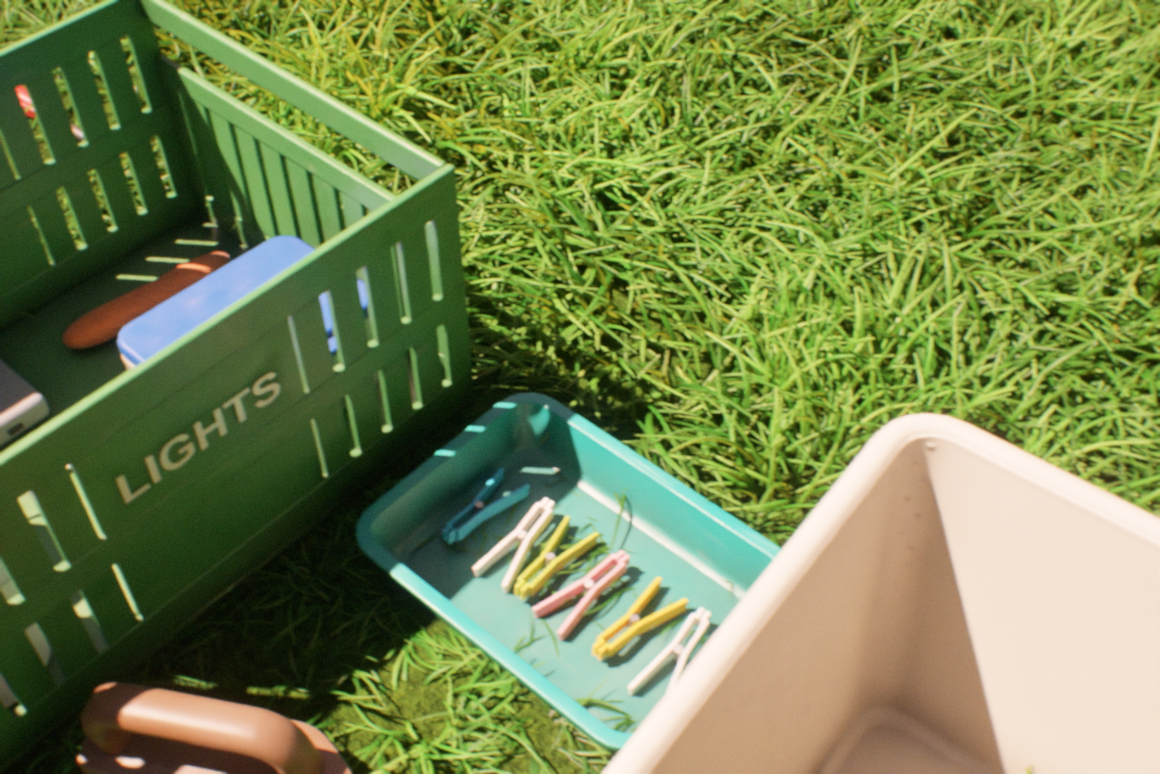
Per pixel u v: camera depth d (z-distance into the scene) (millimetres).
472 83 1181
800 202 1100
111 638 787
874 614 729
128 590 781
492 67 1194
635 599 849
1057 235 1020
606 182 1104
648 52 1182
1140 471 903
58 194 1122
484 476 915
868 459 643
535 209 1044
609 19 1276
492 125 1180
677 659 811
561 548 878
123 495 729
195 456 762
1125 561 629
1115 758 697
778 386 957
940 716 765
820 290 1048
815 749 734
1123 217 1020
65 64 944
